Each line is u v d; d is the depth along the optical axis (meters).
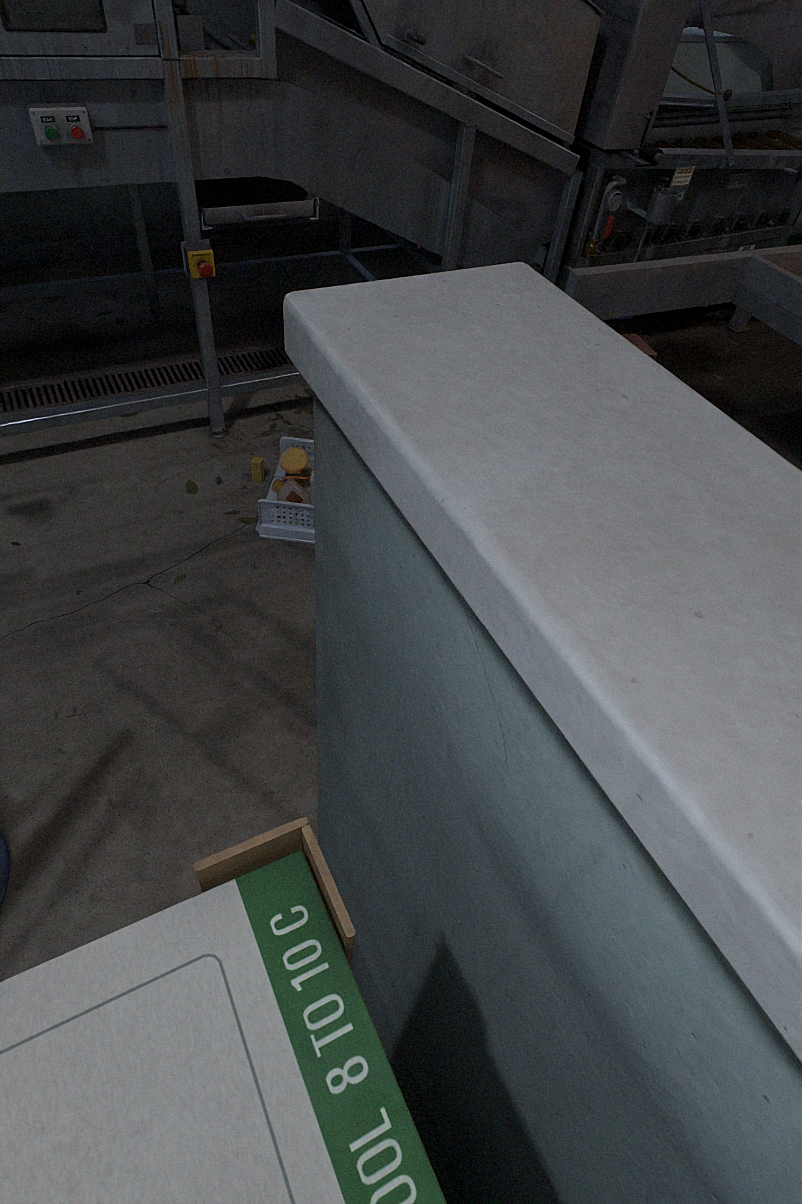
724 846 0.165
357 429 0.293
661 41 2.096
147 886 1.386
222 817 1.493
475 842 0.343
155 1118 0.239
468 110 1.996
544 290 0.356
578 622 0.205
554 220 2.478
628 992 0.249
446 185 2.169
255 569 1.988
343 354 0.297
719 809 0.169
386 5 1.762
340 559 0.408
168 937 0.277
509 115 2.786
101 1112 0.239
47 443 2.281
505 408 0.279
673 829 0.178
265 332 2.891
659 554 0.229
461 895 0.387
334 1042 0.258
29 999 0.259
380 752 0.452
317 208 1.998
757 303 1.852
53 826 1.449
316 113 1.863
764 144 3.370
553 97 2.126
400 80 1.860
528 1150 0.413
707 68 4.003
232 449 2.348
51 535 2.005
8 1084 0.241
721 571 0.226
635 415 0.284
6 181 1.664
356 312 0.322
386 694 0.404
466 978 0.425
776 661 0.202
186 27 1.645
